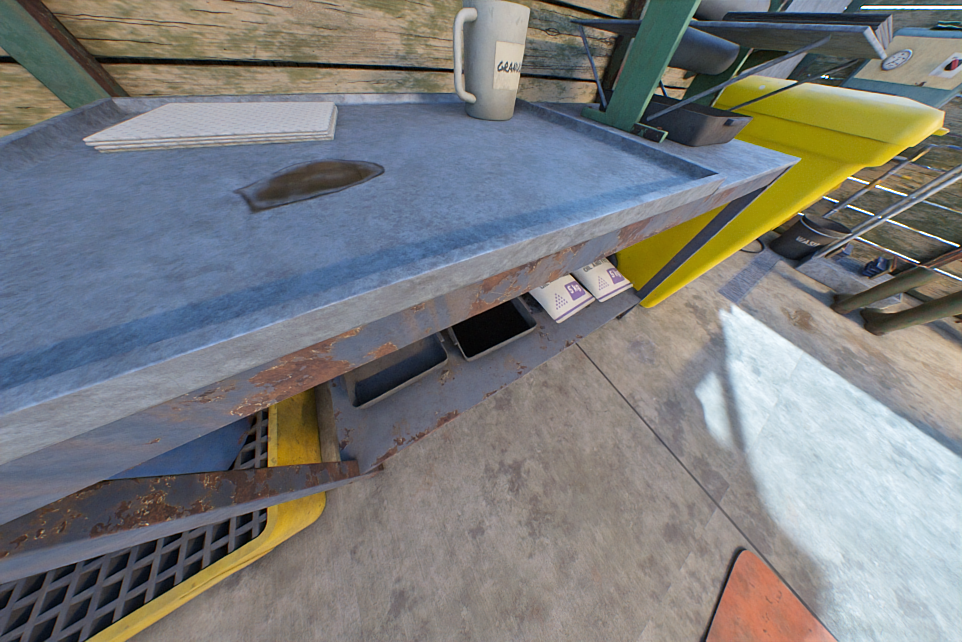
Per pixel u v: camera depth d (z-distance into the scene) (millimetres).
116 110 293
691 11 330
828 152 501
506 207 202
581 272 907
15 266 116
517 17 318
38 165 190
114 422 86
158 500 169
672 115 437
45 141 206
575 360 929
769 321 1172
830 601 533
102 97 311
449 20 485
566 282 835
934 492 705
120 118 289
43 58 270
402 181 220
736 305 1233
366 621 466
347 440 538
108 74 323
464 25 340
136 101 303
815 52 389
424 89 555
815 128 503
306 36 402
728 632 486
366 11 417
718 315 1168
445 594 502
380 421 571
